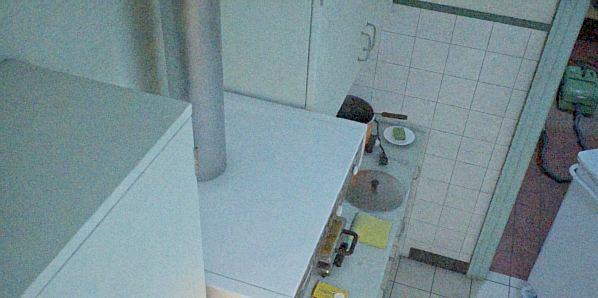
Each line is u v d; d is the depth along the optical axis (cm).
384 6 230.0
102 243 67.1
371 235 227.5
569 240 277.4
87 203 65.1
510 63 249.8
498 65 252.0
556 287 291.5
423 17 250.3
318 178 131.6
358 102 272.7
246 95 157.3
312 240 117.1
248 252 113.9
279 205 124.3
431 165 294.0
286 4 137.6
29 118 76.6
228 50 150.6
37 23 92.1
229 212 122.0
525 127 263.0
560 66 242.4
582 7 226.1
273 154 137.4
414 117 280.8
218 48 112.4
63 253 60.1
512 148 271.0
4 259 58.5
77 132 74.8
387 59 267.4
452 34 250.5
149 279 81.6
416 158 266.7
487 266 319.9
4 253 59.1
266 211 122.8
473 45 250.4
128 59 119.7
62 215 63.5
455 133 278.7
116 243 70.2
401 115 254.6
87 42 105.4
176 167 81.3
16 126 75.1
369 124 256.9
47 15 93.8
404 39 259.0
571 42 235.2
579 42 552.9
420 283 323.2
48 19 94.3
